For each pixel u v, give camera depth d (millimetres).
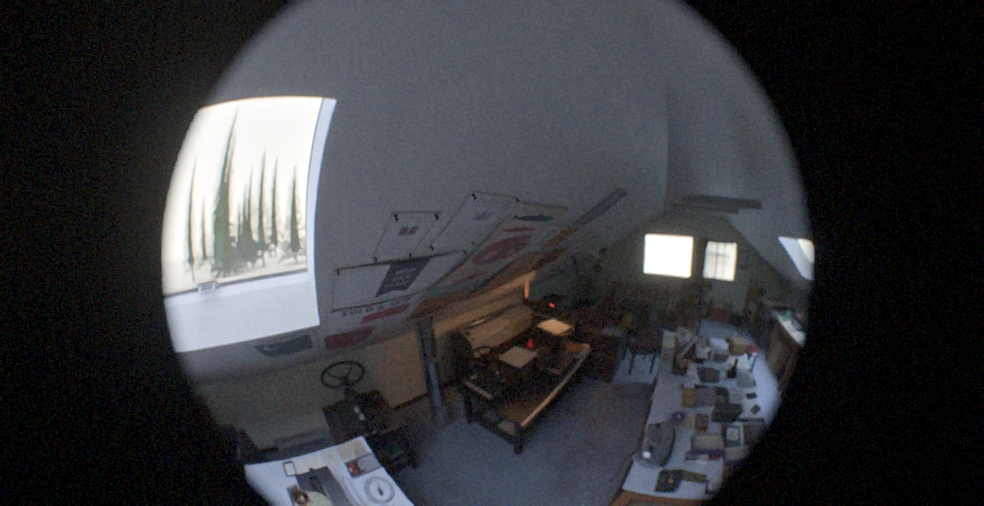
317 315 800
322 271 503
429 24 150
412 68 200
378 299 870
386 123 261
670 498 435
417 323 1972
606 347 2629
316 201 309
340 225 400
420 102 256
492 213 679
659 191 1706
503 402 1848
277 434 1114
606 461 1381
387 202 421
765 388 958
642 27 180
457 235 710
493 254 1018
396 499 652
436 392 2096
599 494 1023
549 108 364
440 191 476
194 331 311
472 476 1430
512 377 2239
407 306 1199
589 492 1079
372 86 197
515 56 234
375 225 466
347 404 1327
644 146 679
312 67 127
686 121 489
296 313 772
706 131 490
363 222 434
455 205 557
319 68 134
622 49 240
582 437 1784
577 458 1517
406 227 533
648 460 684
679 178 1272
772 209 1090
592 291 6250
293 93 138
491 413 2162
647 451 728
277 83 112
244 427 809
